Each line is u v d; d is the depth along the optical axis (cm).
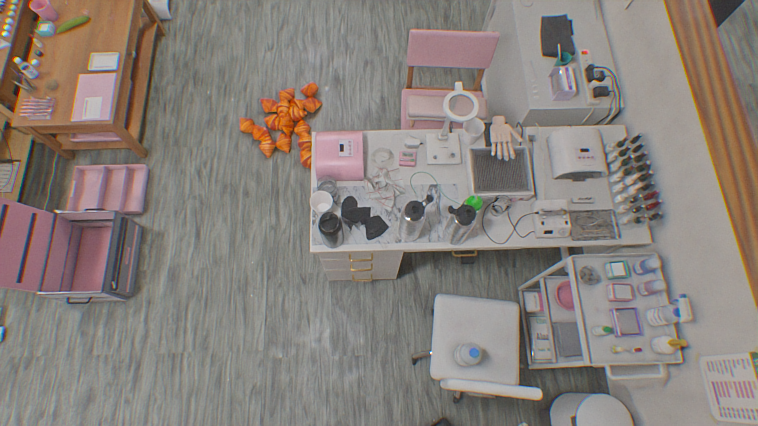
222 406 241.6
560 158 197.8
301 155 285.4
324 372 247.3
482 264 267.1
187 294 261.1
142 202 276.2
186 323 255.7
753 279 143.7
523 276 264.8
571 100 215.7
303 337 253.3
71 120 246.8
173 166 287.5
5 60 259.8
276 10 328.2
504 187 191.7
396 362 249.1
